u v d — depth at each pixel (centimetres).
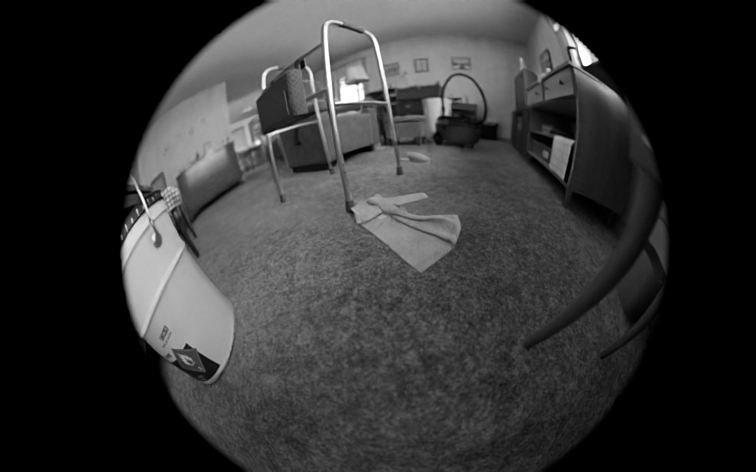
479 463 6.7
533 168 109.9
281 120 44.8
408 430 15.1
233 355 22.4
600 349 12.1
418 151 151.4
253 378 19.5
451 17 75.1
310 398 19.1
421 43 172.4
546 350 19.9
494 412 14.6
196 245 70.1
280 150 287.2
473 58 161.9
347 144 128.5
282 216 73.4
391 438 14.0
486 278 36.4
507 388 17.4
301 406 17.4
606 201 36.9
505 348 23.3
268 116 44.6
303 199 85.9
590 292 9.9
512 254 40.8
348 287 38.7
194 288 18.2
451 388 20.1
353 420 16.6
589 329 17.8
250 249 55.2
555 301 27.2
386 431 15.1
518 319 27.0
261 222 72.8
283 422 13.6
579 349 16.0
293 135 115.3
